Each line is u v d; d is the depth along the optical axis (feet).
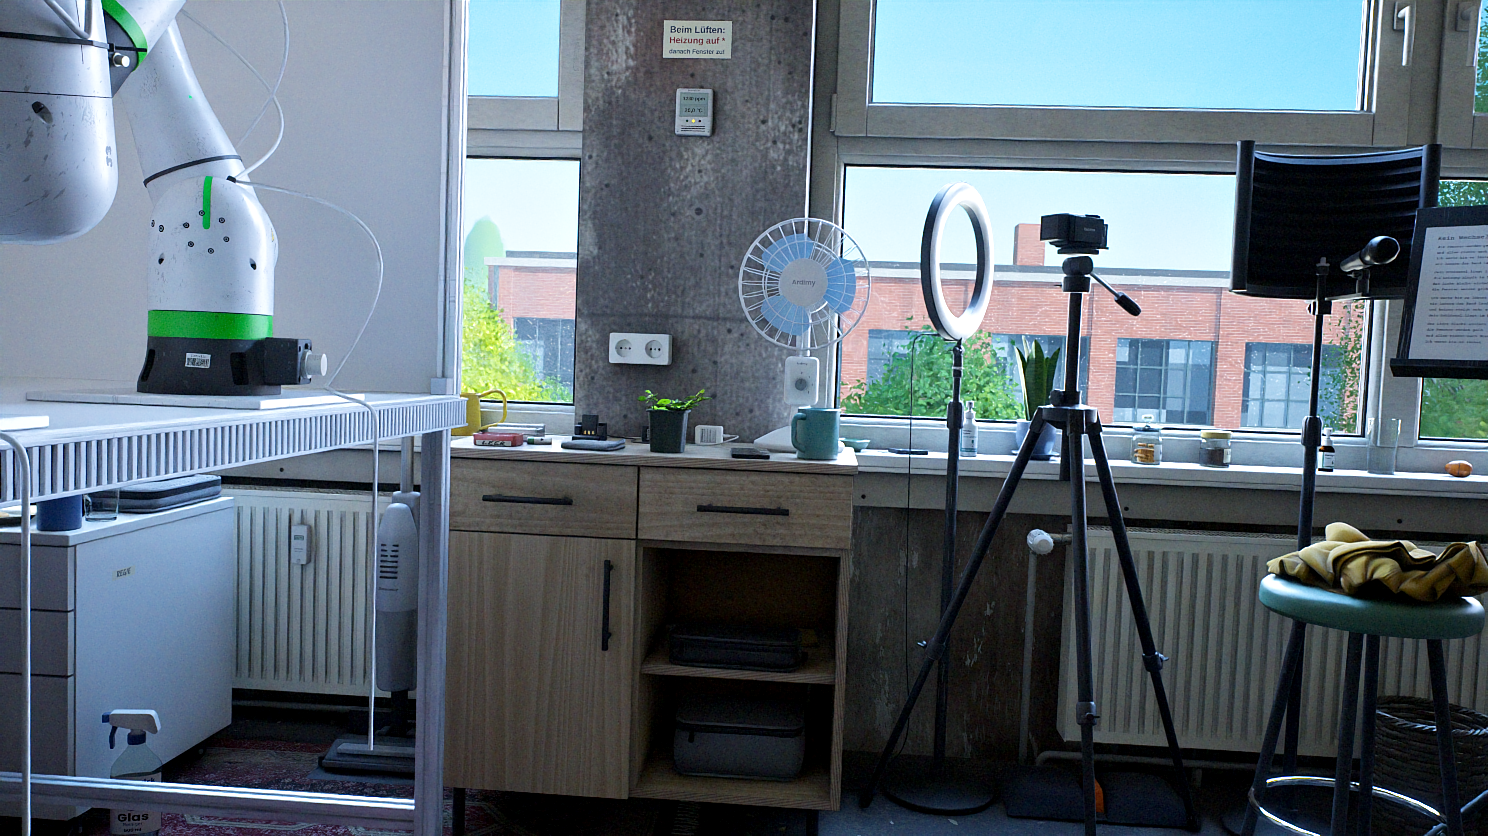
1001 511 7.119
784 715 7.142
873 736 8.913
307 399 4.177
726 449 7.308
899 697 8.879
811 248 7.245
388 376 5.837
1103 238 6.818
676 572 8.007
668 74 7.863
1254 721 8.237
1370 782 6.470
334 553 8.763
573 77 8.925
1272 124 8.497
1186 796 7.522
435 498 5.698
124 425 3.024
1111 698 8.338
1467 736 7.235
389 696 8.789
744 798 6.797
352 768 7.975
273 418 3.642
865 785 8.203
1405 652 8.120
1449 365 6.145
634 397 8.009
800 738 7.062
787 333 7.892
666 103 7.875
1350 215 7.574
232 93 5.821
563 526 6.736
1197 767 8.418
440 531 5.706
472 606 6.811
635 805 7.647
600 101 7.913
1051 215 6.698
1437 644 5.836
